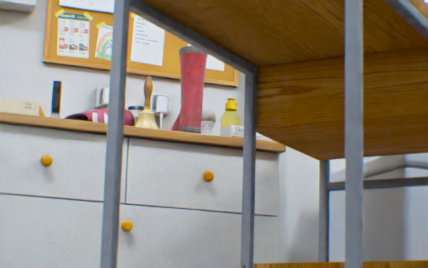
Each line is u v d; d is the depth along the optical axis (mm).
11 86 2996
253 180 2321
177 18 2057
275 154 2823
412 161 2734
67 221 2571
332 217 3096
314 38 2159
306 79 2315
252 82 2359
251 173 2314
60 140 2603
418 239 2699
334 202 3093
